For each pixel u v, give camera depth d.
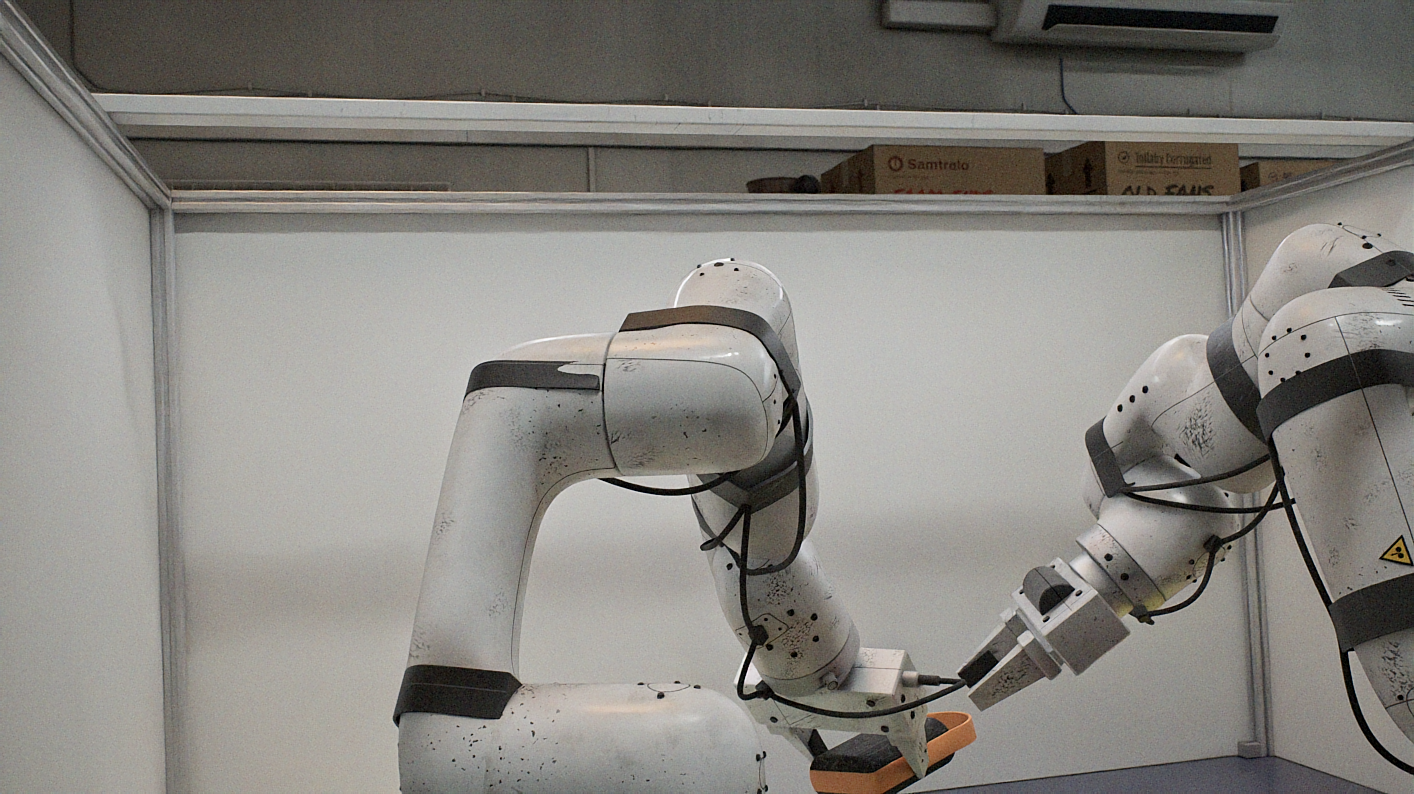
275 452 1.343
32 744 0.815
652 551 1.435
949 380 1.531
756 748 0.581
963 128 1.193
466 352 1.395
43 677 0.846
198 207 1.316
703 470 0.682
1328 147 4.168
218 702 1.319
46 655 0.855
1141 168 3.537
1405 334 0.718
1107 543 0.957
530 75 3.538
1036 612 0.971
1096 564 0.965
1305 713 1.538
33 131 0.868
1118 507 0.974
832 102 3.761
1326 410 0.705
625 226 1.443
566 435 0.674
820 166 3.742
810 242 1.496
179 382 1.323
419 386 1.381
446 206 1.377
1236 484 0.903
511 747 0.575
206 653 1.318
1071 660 0.924
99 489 1.031
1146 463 0.976
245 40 3.351
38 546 0.844
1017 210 1.540
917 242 1.528
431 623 0.616
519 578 0.664
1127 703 1.569
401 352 1.378
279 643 1.336
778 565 0.802
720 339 0.670
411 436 1.377
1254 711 1.603
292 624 1.340
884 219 1.519
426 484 1.379
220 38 3.336
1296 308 0.736
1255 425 0.873
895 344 1.516
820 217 1.500
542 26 3.552
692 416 0.657
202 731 1.314
